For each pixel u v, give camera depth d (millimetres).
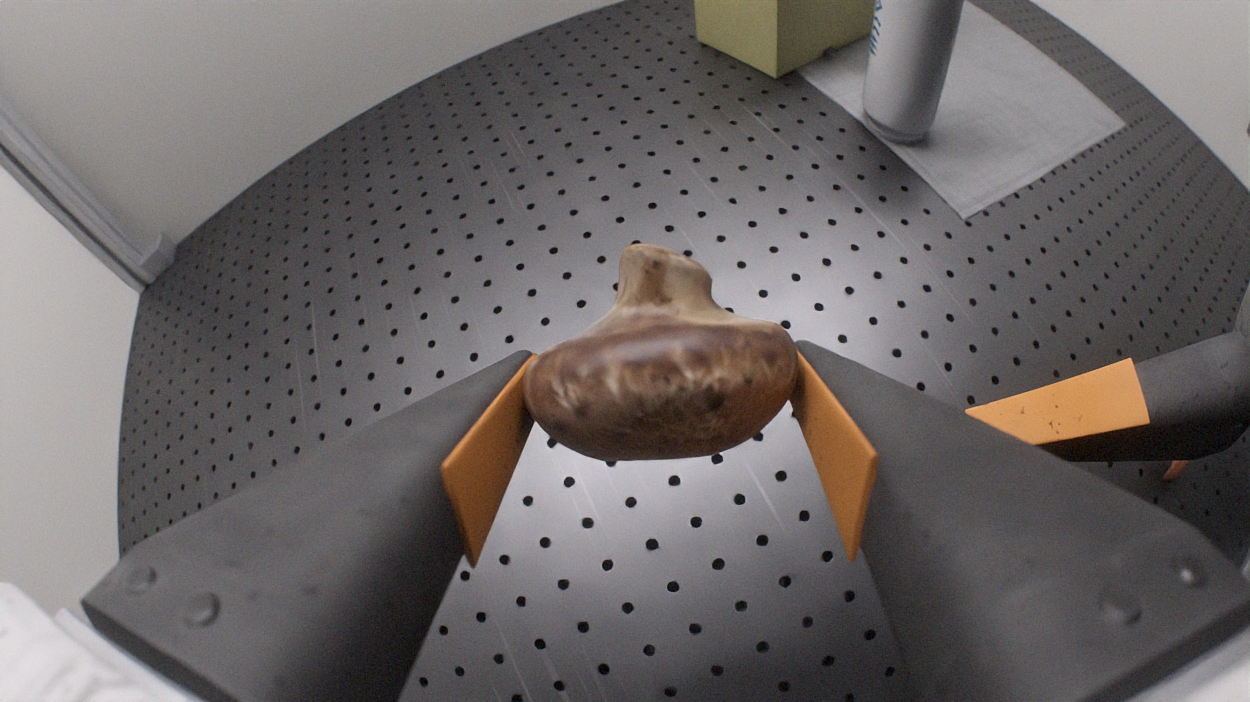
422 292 362
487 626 248
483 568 264
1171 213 283
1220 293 234
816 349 94
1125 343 246
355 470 58
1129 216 291
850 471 63
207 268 448
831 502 71
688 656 227
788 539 246
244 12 341
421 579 52
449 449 68
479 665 238
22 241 260
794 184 354
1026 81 388
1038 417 87
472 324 341
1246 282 229
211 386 364
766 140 380
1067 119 354
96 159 338
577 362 77
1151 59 340
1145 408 68
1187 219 275
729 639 228
